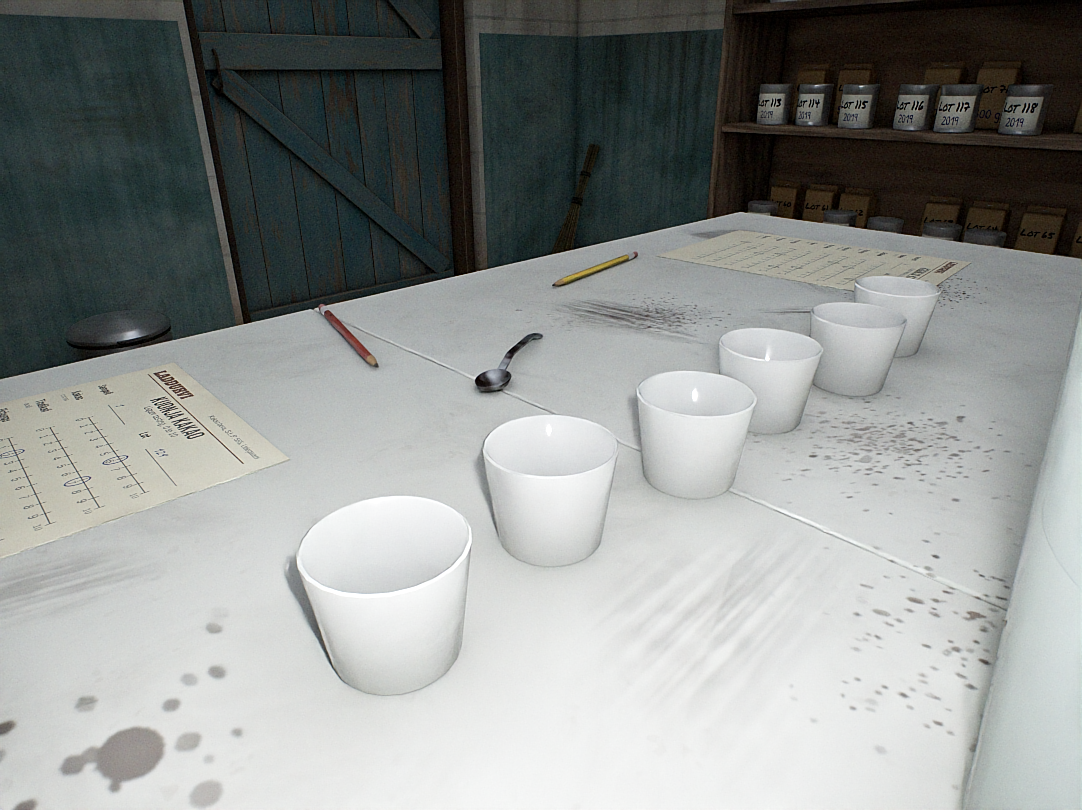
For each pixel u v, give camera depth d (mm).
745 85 2249
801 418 451
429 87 2690
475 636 286
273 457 419
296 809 219
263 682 265
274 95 2318
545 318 657
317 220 2545
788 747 238
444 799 221
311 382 524
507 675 267
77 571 325
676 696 257
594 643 282
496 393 503
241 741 241
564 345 591
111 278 2033
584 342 598
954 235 1939
